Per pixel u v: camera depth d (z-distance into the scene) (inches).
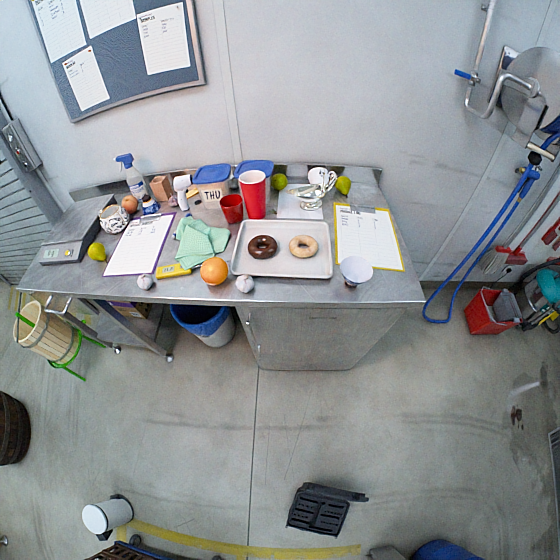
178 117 29.60
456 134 27.92
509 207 36.99
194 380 52.66
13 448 29.79
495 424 39.24
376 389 49.78
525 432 35.19
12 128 21.71
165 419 46.66
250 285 24.44
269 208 33.87
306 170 36.83
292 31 19.59
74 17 12.23
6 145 23.51
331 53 21.72
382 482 36.78
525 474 28.10
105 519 23.71
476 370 49.01
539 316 44.28
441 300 62.92
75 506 29.21
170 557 26.03
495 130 25.01
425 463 37.72
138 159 35.16
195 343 58.47
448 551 19.23
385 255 27.65
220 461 41.48
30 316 38.87
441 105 24.74
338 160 35.55
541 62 9.89
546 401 38.15
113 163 35.19
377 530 29.93
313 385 51.48
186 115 29.45
